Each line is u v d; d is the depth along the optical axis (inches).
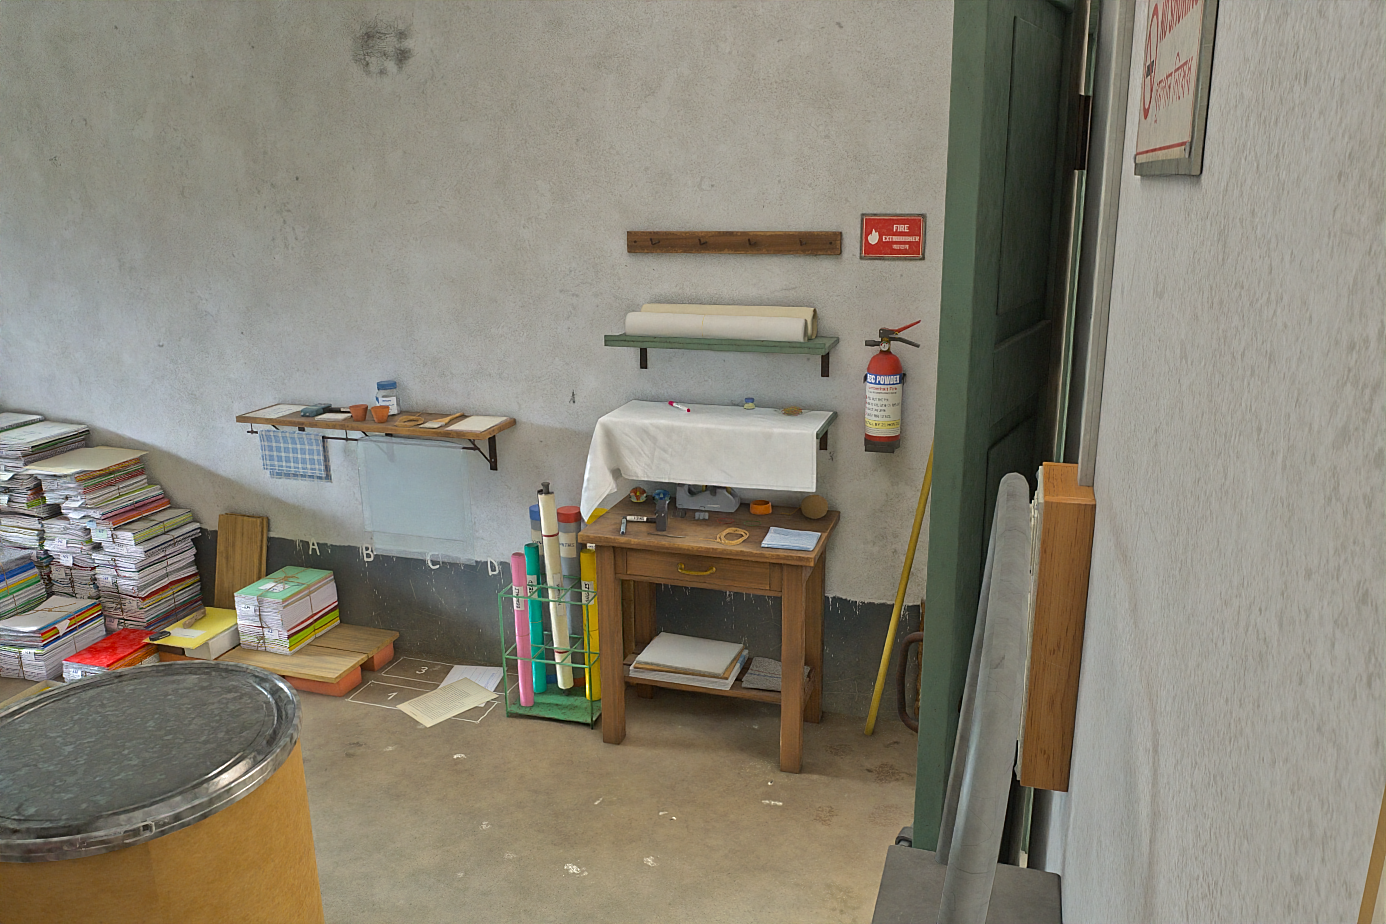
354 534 157.24
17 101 156.62
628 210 130.59
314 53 138.70
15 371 171.06
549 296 137.01
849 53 117.61
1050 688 36.22
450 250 139.85
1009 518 26.57
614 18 124.93
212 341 156.41
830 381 128.09
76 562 161.02
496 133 133.48
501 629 135.96
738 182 125.35
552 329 138.10
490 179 135.38
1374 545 7.91
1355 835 7.82
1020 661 19.66
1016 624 20.79
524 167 133.47
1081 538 34.57
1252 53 13.74
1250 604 11.81
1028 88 45.69
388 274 143.81
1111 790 23.90
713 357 132.05
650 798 120.59
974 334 42.03
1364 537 8.15
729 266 128.36
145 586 158.38
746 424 122.32
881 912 35.28
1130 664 22.25
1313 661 9.25
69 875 57.00
